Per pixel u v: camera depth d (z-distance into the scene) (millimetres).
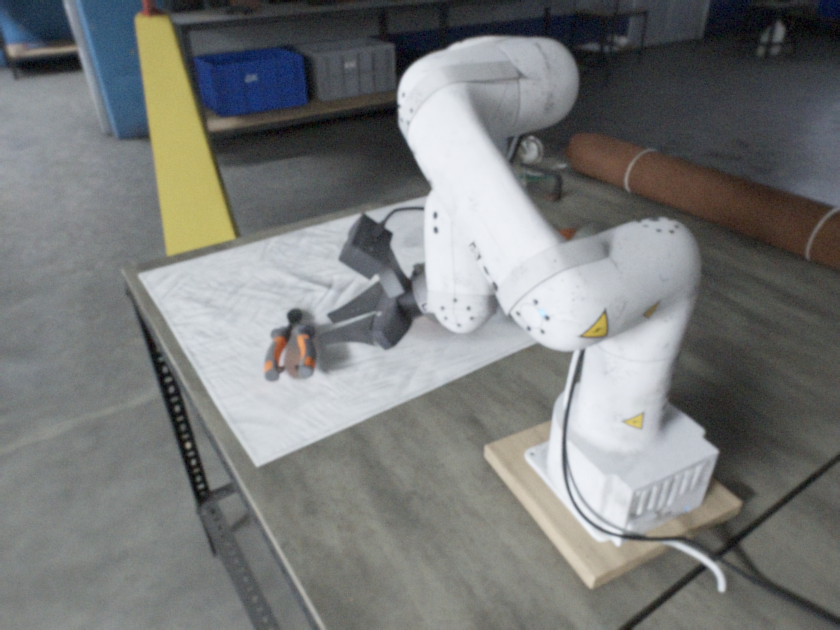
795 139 4182
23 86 5787
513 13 5961
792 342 878
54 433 1839
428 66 492
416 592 558
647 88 5471
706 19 7580
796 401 772
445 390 796
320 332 910
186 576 1433
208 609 1363
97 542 1514
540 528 615
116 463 1735
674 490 569
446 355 859
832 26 7655
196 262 1101
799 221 1063
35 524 1561
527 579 567
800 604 539
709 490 630
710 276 1042
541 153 1310
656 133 4330
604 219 1243
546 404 772
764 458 691
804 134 4276
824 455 694
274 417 755
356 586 563
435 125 480
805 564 578
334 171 3739
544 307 445
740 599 549
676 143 4134
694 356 853
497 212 454
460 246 634
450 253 641
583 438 588
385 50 4457
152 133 1928
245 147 4154
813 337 888
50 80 5997
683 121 4577
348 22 5093
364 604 548
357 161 3890
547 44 542
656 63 6402
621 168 1334
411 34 5458
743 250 1122
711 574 570
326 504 643
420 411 763
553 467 630
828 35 7784
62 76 6149
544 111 544
